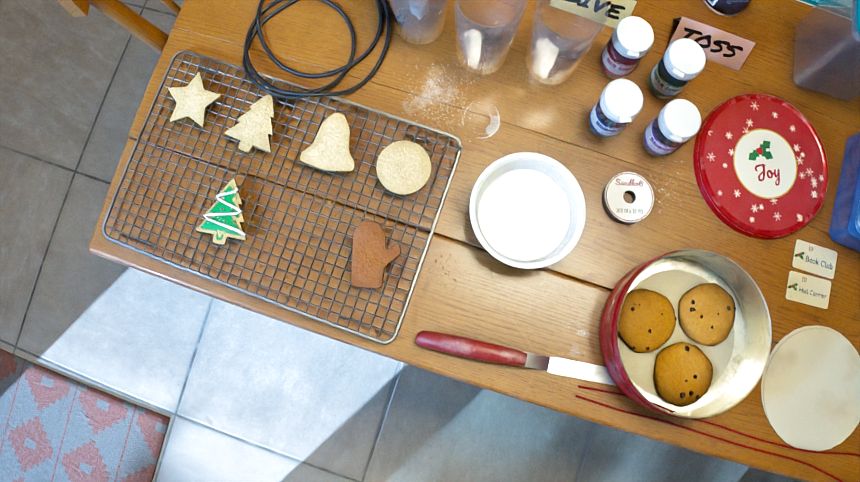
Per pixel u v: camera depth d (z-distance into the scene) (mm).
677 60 736
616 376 746
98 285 1550
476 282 792
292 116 808
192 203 792
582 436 1488
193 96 804
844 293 784
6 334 1535
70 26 1653
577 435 1489
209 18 846
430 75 830
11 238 1570
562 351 779
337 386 1511
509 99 824
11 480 1476
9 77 1635
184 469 1486
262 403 1507
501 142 816
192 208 808
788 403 764
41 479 1477
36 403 1504
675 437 762
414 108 823
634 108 727
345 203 789
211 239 803
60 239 1568
